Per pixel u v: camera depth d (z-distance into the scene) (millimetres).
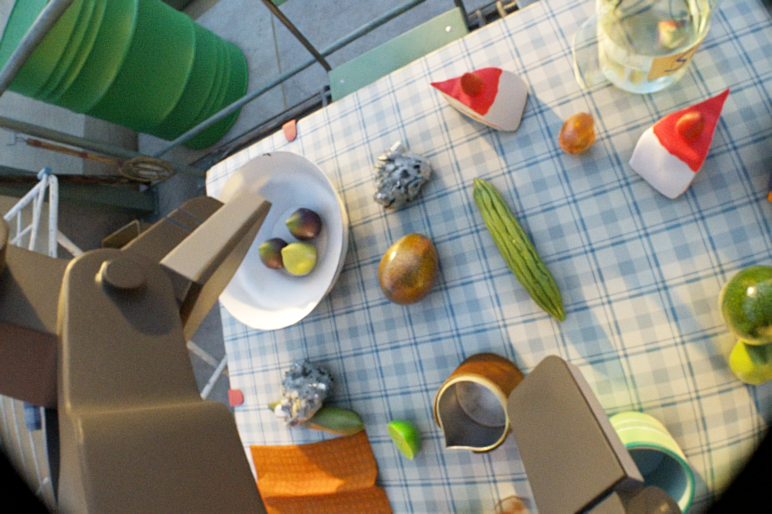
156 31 1421
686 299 378
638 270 405
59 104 1359
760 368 300
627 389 391
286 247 582
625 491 66
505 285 469
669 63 344
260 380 621
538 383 97
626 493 66
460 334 485
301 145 652
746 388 335
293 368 594
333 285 533
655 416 374
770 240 346
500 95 453
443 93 483
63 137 1301
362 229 573
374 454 513
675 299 383
